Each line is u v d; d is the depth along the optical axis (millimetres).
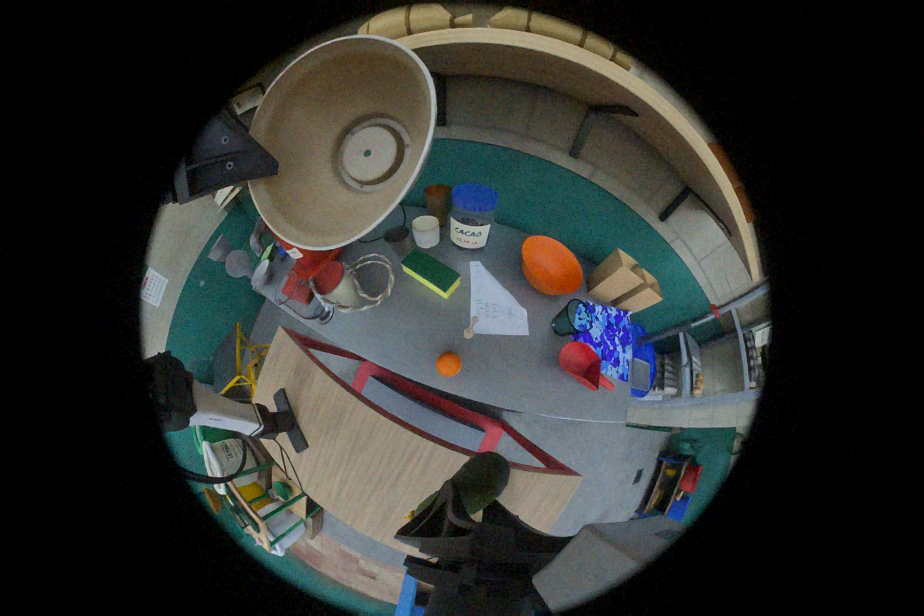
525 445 571
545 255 440
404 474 264
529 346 374
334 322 380
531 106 151
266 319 1246
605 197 268
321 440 271
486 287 425
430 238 421
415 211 539
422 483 257
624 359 356
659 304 427
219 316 658
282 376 319
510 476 266
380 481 250
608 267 340
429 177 426
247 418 121
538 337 382
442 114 217
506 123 213
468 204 311
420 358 358
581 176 260
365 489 234
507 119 202
